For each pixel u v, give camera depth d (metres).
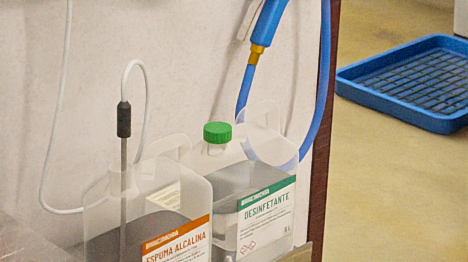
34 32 1.729
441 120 3.351
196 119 2.063
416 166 3.180
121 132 1.628
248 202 1.792
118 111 1.618
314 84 2.286
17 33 1.707
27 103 1.765
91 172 1.914
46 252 1.539
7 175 1.783
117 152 1.944
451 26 4.271
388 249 2.760
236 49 2.079
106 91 1.878
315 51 2.253
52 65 1.776
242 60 2.102
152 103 1.966
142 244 1.642
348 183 3.073
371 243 2.784
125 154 1.650
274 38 2.148
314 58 2.258
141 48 1.904
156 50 1.931
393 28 4.230
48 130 1.814
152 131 1.989
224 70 2.074
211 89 2.066
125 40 1.871
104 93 1.876
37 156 1.816
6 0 1.672
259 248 1.854
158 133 2.002
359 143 3.306
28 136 1.788
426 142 3.326
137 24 1.879
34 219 1.856
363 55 3.963
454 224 2.883
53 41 1.762
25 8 1.702
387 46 4.053
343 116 3.479
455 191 3.049
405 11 4.415
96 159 1.913
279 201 1.851
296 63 2.222
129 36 1.875
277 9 2.012
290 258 1.893
